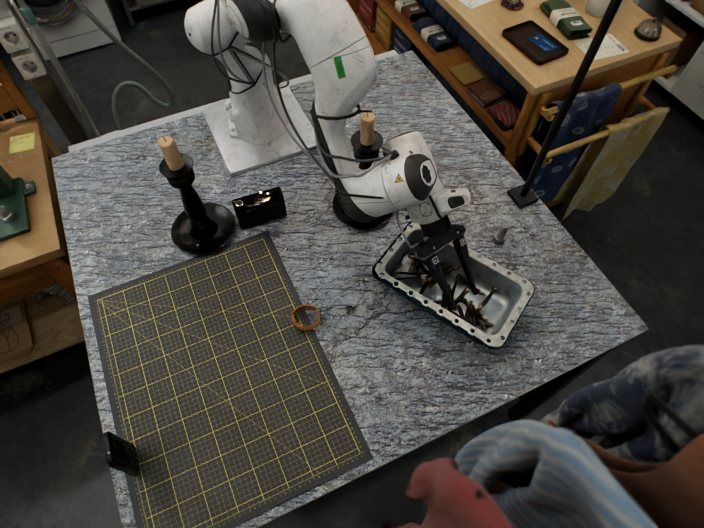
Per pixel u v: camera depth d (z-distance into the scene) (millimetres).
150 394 997
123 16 3169
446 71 1860
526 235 1213
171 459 931
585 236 2254
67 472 1708
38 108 2701
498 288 1102
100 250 1185
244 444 946
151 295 1117
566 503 412
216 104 1466
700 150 2551
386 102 1469
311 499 898
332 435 956
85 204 1260
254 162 1321
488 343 974
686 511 379
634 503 345
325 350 1052
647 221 2301
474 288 1070
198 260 1168
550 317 1095
